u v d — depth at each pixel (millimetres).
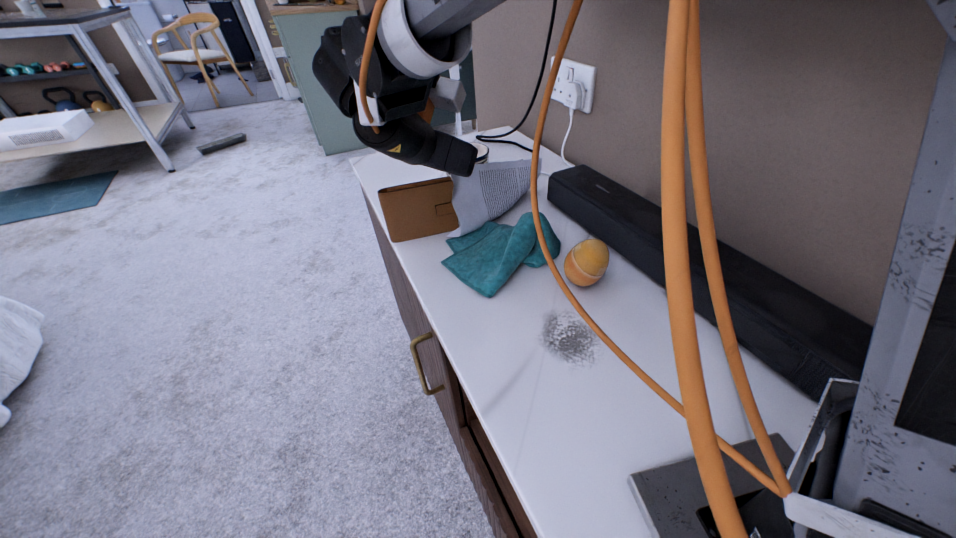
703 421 70
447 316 460
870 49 358
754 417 150
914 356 123
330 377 1220
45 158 2775
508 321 451
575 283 479
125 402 1165
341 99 341
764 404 360
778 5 411
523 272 523
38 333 1322
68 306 1513
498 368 399
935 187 103
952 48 92
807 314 368
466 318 457
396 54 246
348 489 955
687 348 71
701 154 116
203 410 1138
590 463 321
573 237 587
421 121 375
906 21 332
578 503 297
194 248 1815
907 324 120
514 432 343
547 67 814
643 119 627
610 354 410
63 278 1656
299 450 1036
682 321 72
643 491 291
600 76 682
